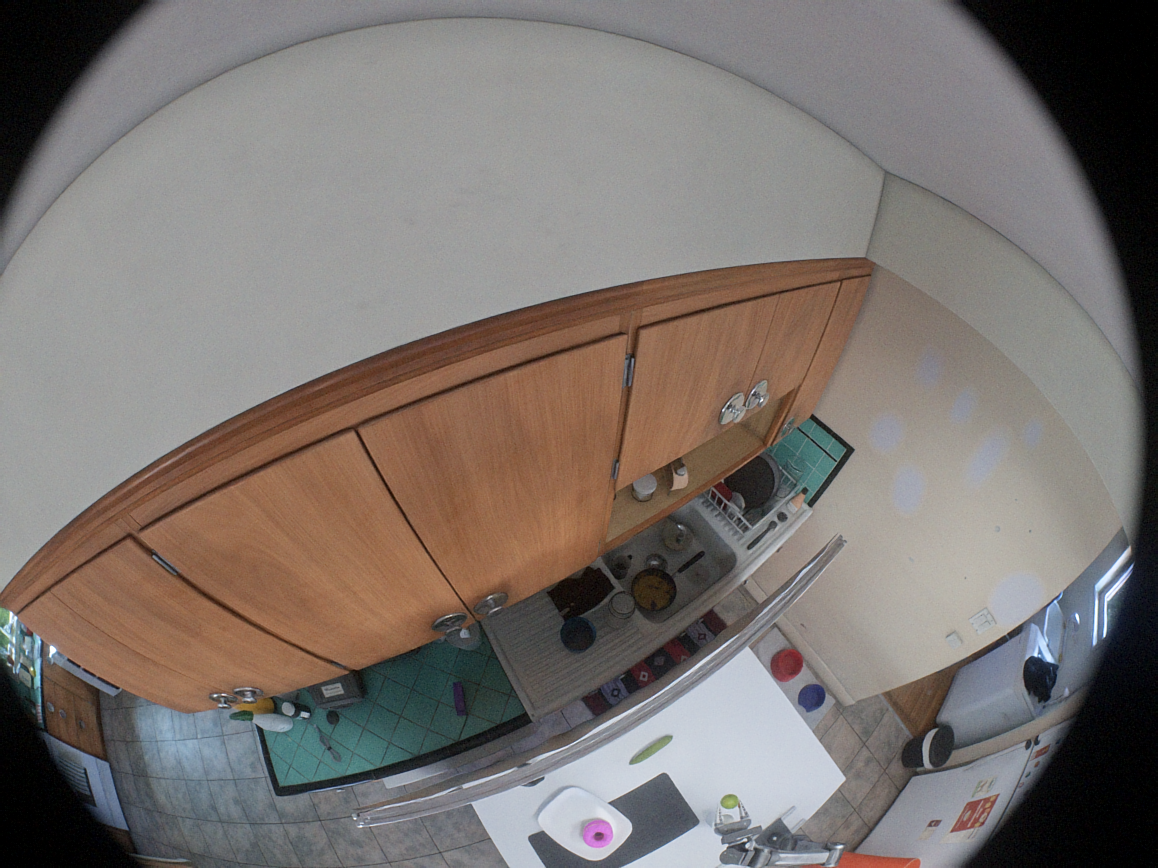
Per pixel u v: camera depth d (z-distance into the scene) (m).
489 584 0.706
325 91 0.136
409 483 0.424
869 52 0.070
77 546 0.157
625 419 0.583
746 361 0.673
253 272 0.192
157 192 0.103
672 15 0.129
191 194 0.124
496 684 1.030
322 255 0.218
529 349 0.406
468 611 0.751
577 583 1.272
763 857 0.381
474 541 0.576
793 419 1.137
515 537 0.633
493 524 0.572
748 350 0.649
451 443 0.420
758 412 1.178
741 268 0.473
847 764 1.052
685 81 0.238
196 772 0.829
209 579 0.325
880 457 1.048
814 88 0.195
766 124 0.307
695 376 0.603
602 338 0.451
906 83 0.076
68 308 0.081
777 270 0.533
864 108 0.179
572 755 0.471
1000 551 0.534
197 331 0.186
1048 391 0.255
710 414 0.729
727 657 0.572
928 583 0.873
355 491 0.387
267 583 0.390
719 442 1.208
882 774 0.879
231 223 0.159
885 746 1.023
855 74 0.114
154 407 0.187
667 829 0.725
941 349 0.694
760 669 1.148
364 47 0.125
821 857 0.291
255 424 0.270
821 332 0.825
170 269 0.145
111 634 0.224
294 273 0.213
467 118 0.202
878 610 1.141
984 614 0.568
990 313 0.391
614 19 0.152
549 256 0.320
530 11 0.140
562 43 0.179
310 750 0.765
